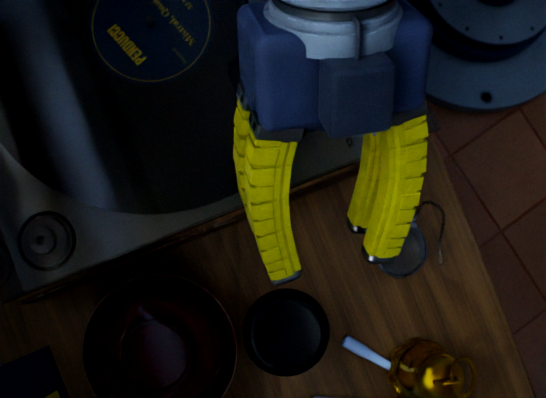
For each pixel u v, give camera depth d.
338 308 0.592
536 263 1.404
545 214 1.414
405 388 0.563
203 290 0.524
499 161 1.418
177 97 0.503
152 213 0.494
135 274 0.584
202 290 0.525
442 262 0.601
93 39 0.503
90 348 0.521
